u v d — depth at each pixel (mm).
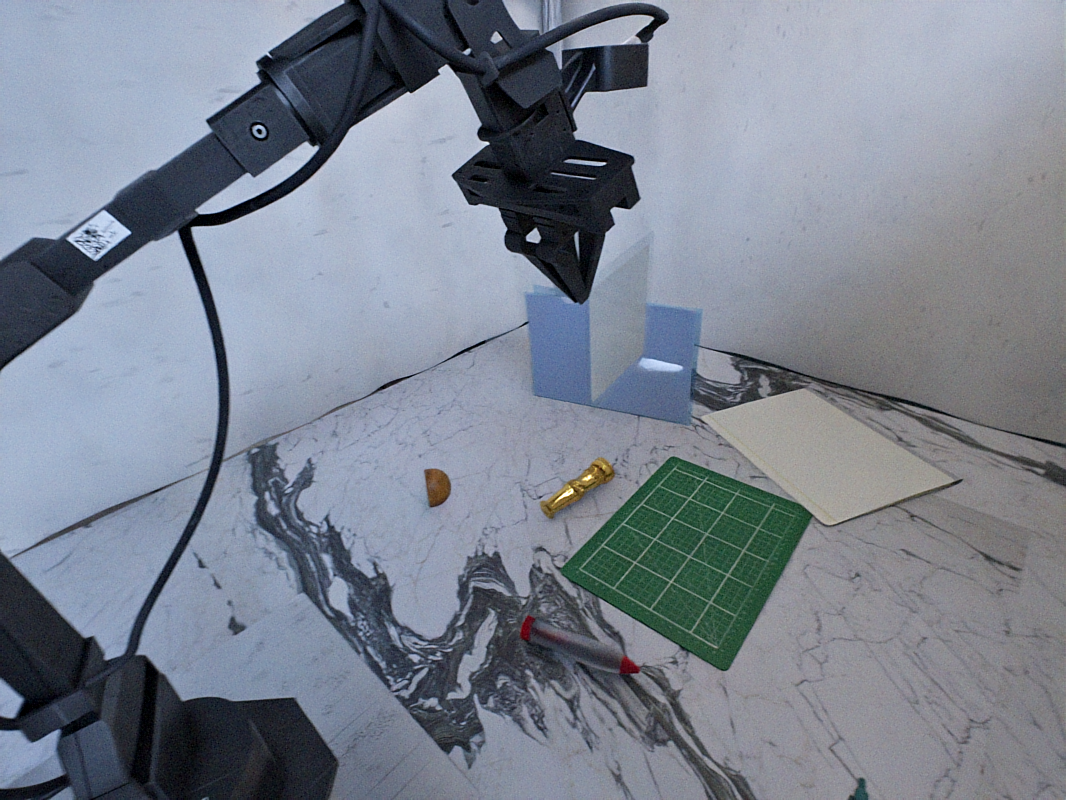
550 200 318
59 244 238
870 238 915
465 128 1083
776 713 517
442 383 1130
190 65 734
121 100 699
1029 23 702
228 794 398
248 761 418
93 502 817
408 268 1079
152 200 245
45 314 236
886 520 728
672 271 1205
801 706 521
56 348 724
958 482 784
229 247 835
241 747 427
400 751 496
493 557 706
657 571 669
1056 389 827
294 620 626
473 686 555
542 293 1413
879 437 877
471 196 402
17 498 743
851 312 981
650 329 892
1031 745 482
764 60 920
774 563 671
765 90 938
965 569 651
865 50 820
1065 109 706
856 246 933
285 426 994
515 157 334
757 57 923
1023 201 769
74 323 728
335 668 571
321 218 922
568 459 881
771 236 1032
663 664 566
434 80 1004
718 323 1173
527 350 1250
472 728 519
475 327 1277
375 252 1027
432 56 275
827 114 889
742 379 1081
